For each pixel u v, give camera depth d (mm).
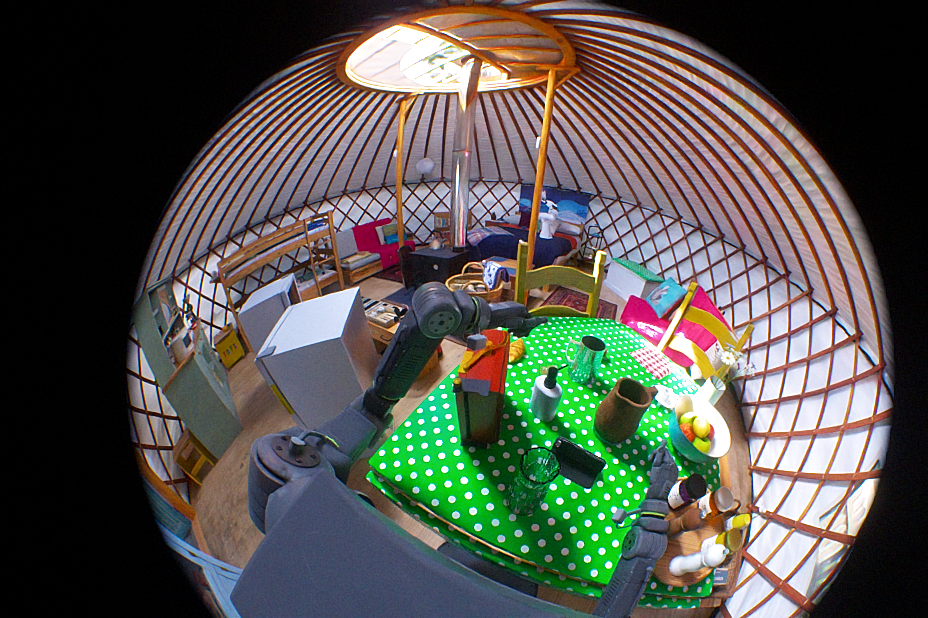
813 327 770
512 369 825
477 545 442
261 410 1279
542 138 1283
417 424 626
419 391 1680
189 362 504
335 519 95
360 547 88
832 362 507
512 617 73
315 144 1171
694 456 520
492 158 3108
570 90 1089
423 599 75
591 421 689
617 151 1919
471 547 437
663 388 812
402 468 525
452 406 685
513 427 653
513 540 432
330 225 2175
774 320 1347
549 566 391
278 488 111
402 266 2676
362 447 321
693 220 2291
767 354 1432
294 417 828
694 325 1758
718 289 2271
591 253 4299
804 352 901
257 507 102
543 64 791
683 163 1300
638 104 847
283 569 58
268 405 1334
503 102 1540
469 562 737
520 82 1122
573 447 562
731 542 270
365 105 1011
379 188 3349
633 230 3376
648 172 1993
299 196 2057
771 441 1133
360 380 900
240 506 680
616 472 567
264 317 1021
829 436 430
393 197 3664
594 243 4135
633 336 1087
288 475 127
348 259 2941
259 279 2134
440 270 2338
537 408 664
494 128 2185
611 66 466
